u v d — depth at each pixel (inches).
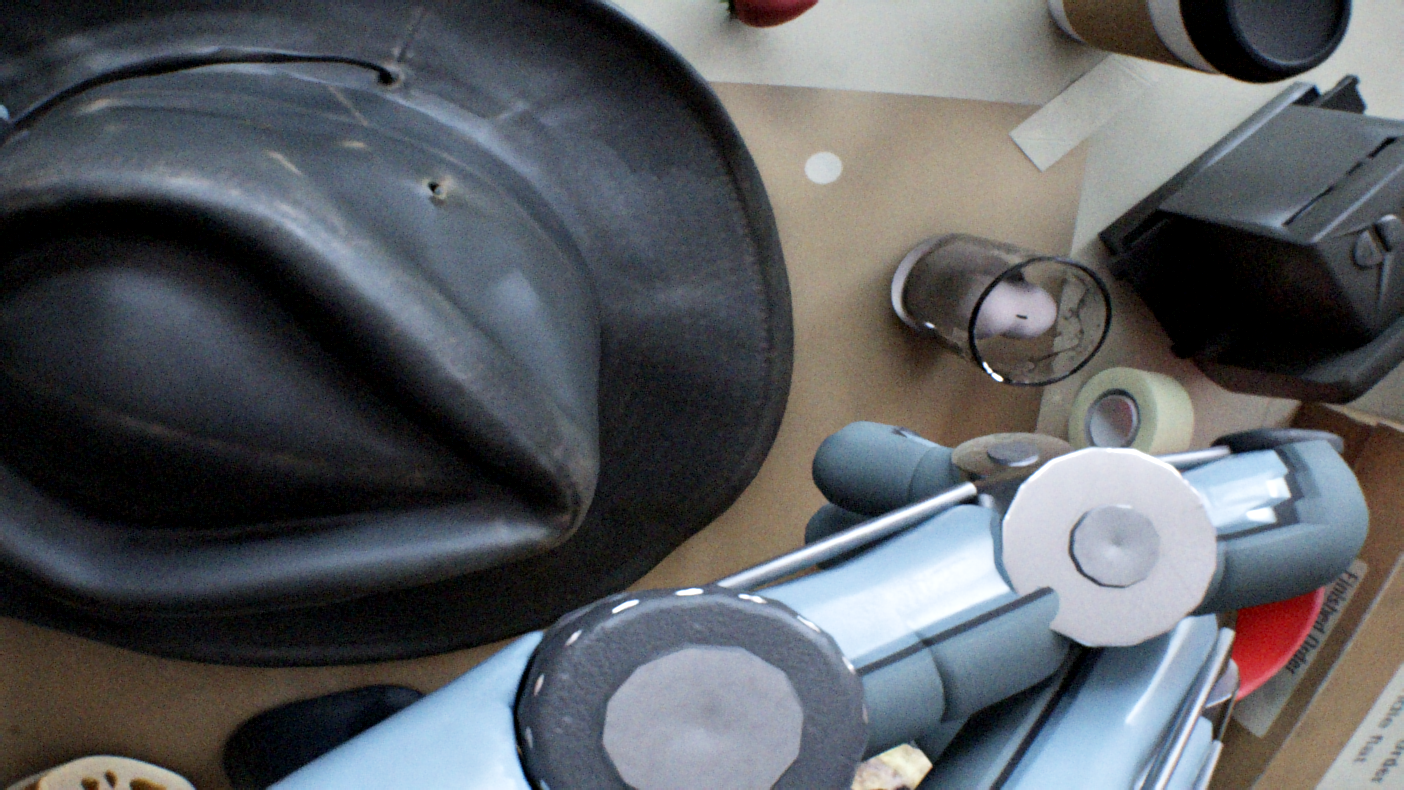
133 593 11.28
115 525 11.72
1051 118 17.32
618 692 3.05
